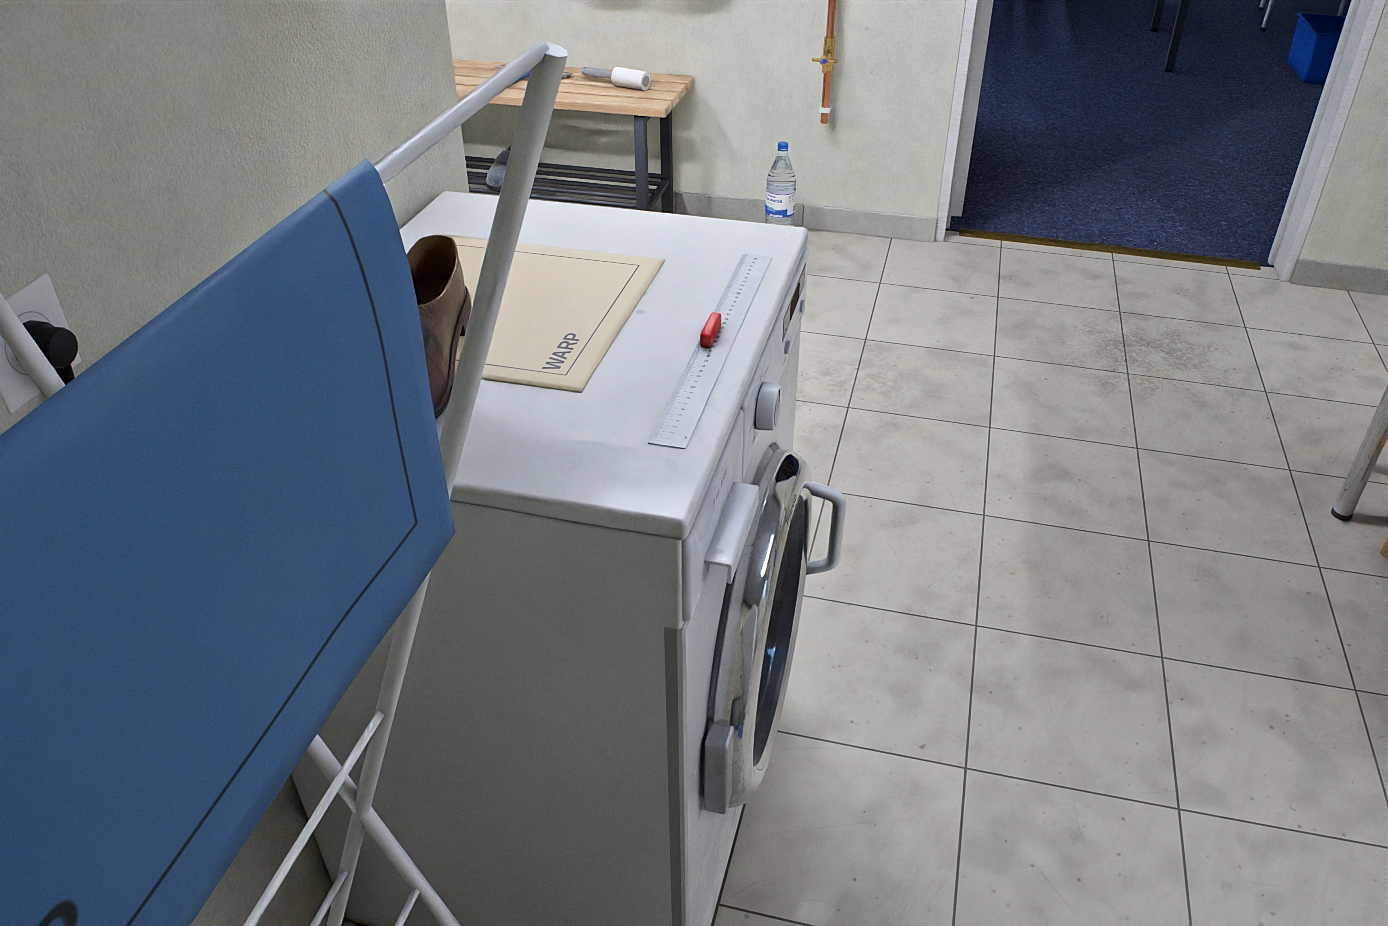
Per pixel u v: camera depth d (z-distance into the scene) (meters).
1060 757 1.726
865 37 2.977
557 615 0.990
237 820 0.298
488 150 3.483
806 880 1.554
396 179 1.349
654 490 0.918
